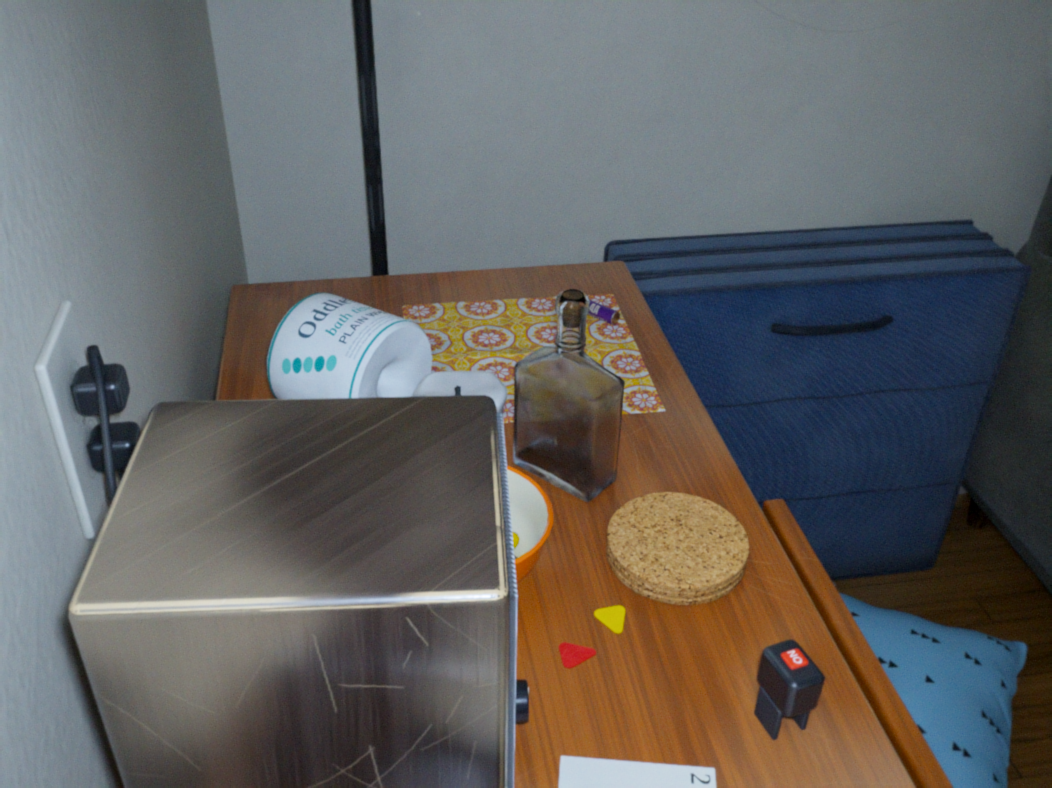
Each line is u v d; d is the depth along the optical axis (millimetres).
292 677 400
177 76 1016
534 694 626
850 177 1586
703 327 1444
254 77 1348
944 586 1788
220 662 392
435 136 1435
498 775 444
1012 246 1712
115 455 566
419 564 396
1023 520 1656
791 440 1591
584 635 667
